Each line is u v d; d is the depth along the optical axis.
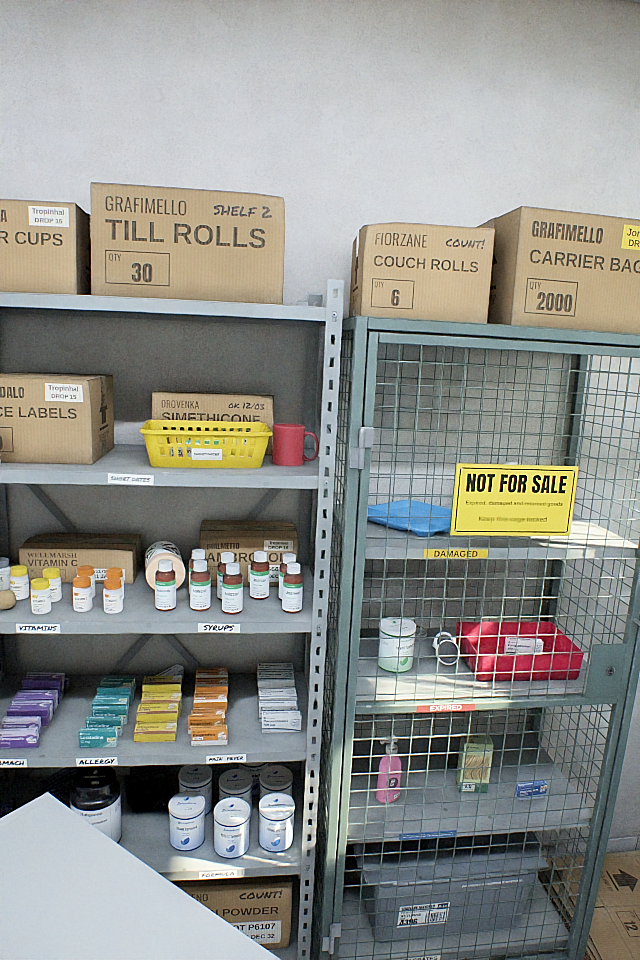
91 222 1.348
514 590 2.092
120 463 1.525
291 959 1.801
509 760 2.015
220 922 1.178
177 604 1.617
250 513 1.912
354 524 1.447
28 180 1.655
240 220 1.389
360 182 1.765
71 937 1.123
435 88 1.737
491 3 1.707
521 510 1.496
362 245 1.483
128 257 1.374
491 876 1.783
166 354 1.796
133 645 1.963
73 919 1.161
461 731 2.180
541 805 1.808
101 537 1.808
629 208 1.877
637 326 1.525
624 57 1.782
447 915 1.818
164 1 1.605
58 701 1.777
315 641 1.569
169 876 1.662
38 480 1.405
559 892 1.972
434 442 1.951
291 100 1.697
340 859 1.636
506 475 1.473
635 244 1.482
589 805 2.323
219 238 1.391
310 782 1.652
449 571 2.019
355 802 1.794
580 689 1.682
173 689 1.789
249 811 1.734
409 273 1.457
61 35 1.591
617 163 1.844
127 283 1.384
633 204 1.876
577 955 1.823
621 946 1.888
